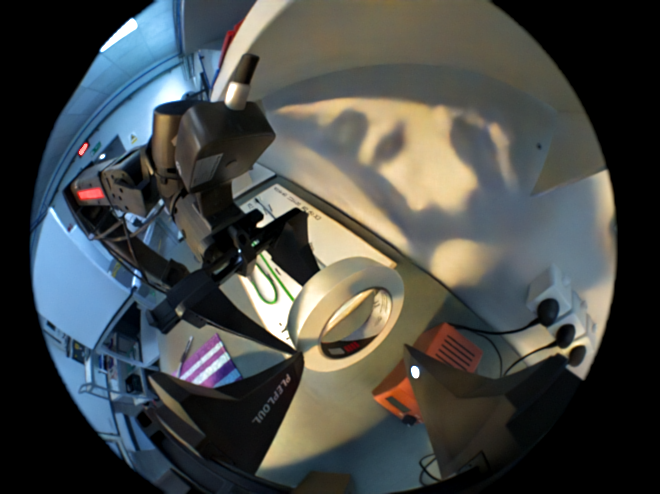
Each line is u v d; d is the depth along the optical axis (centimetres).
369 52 7.8
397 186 29.1
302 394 21.8
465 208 19.3
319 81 24.3
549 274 7.4
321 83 24.5
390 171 28.2
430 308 27.6
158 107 5.0
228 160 6.9
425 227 28.8
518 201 10.8
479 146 12.3
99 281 30.1
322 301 10.3
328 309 10.7
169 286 24.3
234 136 5.3
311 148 44.1
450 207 21.7
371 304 31.1
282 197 58.8
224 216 10.4
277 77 14.6
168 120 5.4
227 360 26.4
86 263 21.6
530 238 10.5
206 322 10.2
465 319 23.8
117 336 59.4
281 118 45.0
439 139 16.7
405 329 26.4
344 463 11.0
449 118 13.3
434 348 15.7
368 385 21.3
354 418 17.6
